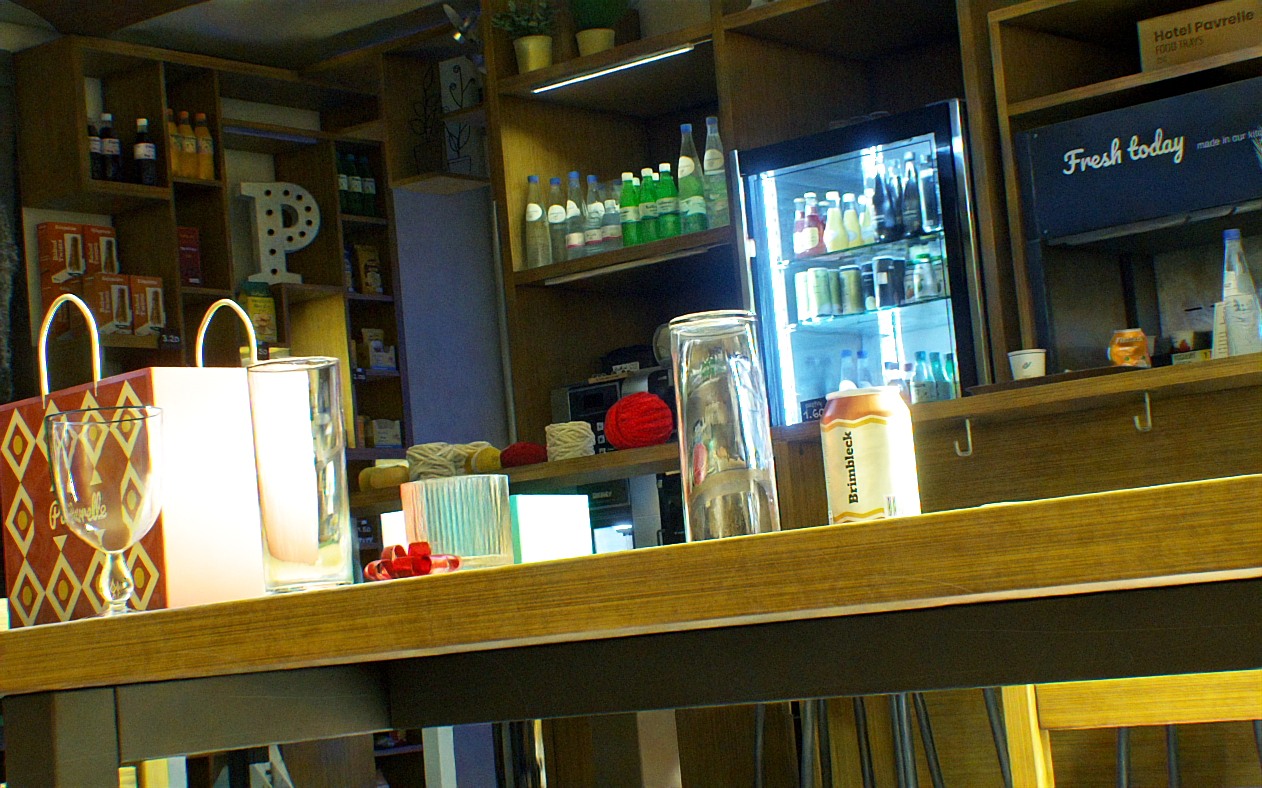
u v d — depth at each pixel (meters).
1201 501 1.268
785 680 1.949
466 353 9.488
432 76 8.733
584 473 5.954
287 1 8.472
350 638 1.635
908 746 4.464
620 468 5.900
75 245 8.444
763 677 1.962
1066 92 6.573
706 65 7.694
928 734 5.199
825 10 7.160
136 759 1.995
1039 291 6.629
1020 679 1.822
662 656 2.024
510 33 7.904
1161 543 1.281
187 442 2.060
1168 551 1.279
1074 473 5.417
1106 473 5.370
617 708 2.052
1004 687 2.726
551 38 7.822
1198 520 1.269
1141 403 5.324
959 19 6.793
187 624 1.731
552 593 1.530
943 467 5.618
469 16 8.034
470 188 8.853
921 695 5.208
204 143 8.655
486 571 1.564
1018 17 6.682
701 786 7.265
